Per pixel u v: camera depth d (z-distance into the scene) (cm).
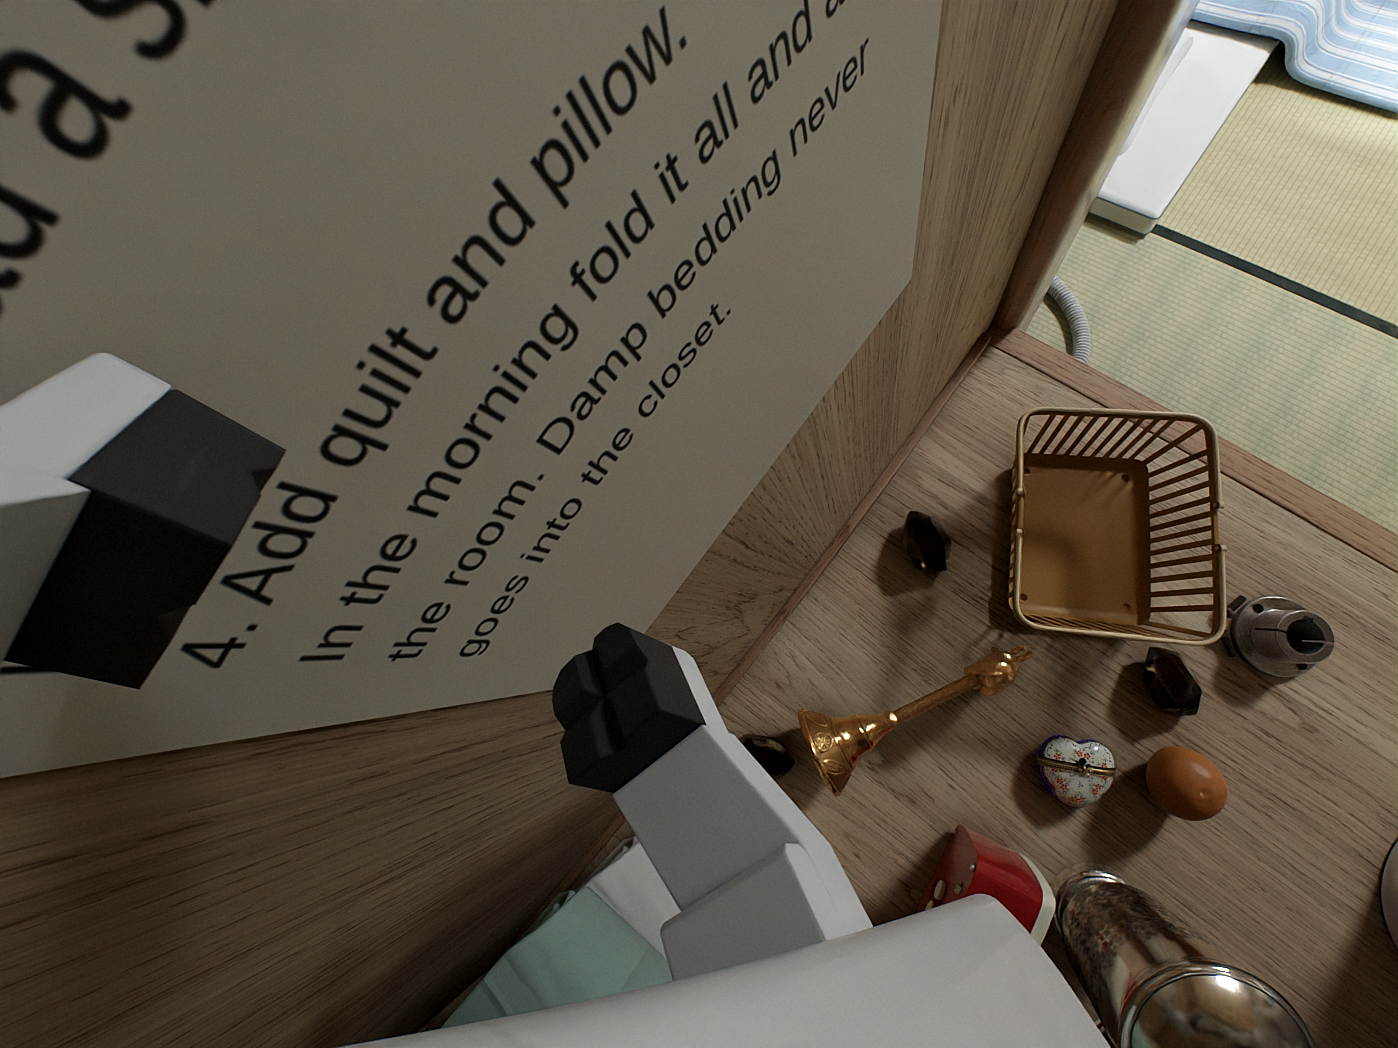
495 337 7.4
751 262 11.3
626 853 28.8
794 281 13.3
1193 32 112.9
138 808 7.0
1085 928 29.9
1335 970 30.3
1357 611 34.1
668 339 10.7
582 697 7.2
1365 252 99.1
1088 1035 6.3
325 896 13.3
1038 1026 5.2
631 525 14.5
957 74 13.3
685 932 5.8
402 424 7.0
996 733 40.5
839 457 29.5
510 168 6.0
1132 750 37.1
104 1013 8.8
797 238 12.1
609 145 6.8
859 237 14.6
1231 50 109.2
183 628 6.1
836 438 26.5
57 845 6.2
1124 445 41.6
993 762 40.1
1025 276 39.1
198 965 10.4
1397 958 29.4
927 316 26.5
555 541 12.0
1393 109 100.1
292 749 9.0
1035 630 41.1
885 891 40.4
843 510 41.5
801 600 47.3
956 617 43.3
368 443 6.8
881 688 44.0
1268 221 106.6
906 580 45.2
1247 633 35.7
